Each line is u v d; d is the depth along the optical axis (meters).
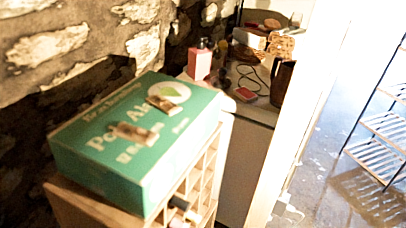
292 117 0.851
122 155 0.580
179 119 0.695
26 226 0.925
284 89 0.997
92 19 0.899
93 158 0.567
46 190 0.655
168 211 0.756
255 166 1.195
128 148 0.598
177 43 1.421
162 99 0.752
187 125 0.677
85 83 0.947
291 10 1.852
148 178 0.535
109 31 0.982
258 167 1.190
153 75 0.870
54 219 1.054
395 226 1.652
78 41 0.854
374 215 1.705
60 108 0.910
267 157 0.982
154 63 1.321
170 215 0.746
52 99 0.840
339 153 2.130
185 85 0.834
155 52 1.265
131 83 0.821
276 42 1.411
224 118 1.141
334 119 2.527
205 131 0.785
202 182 0.990
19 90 0.748
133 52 1.135
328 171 1.985
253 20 2.011
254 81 1.225
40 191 0.933
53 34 0.774
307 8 1.799
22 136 0.813
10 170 0.797
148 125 0.667
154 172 0.550
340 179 1.930
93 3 0.874
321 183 1.888
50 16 0.760
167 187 0.650
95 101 1.054
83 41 0.896
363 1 0.644
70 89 0.890
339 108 2.686
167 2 1.249
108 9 0.949
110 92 1.098
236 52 1.446
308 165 2.021
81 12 0.846
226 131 1.172
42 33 0.753
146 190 0.543
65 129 0.633
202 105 0.753
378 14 5.827
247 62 1.382
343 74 3.316
